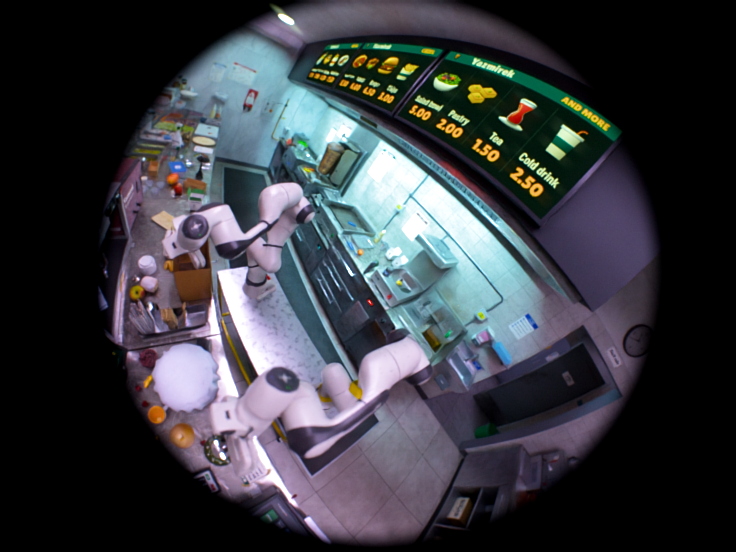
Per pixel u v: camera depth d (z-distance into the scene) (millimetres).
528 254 1254
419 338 1547
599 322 983
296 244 2490
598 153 366
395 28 790
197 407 341
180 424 331
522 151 548
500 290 1559
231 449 244
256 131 2745
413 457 1466
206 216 369
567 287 566
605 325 945
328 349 1907
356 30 1020
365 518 818
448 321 1749
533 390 2052
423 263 1913
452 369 1521
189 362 382
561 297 1210
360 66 1045
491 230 1582
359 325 1750
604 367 1594
